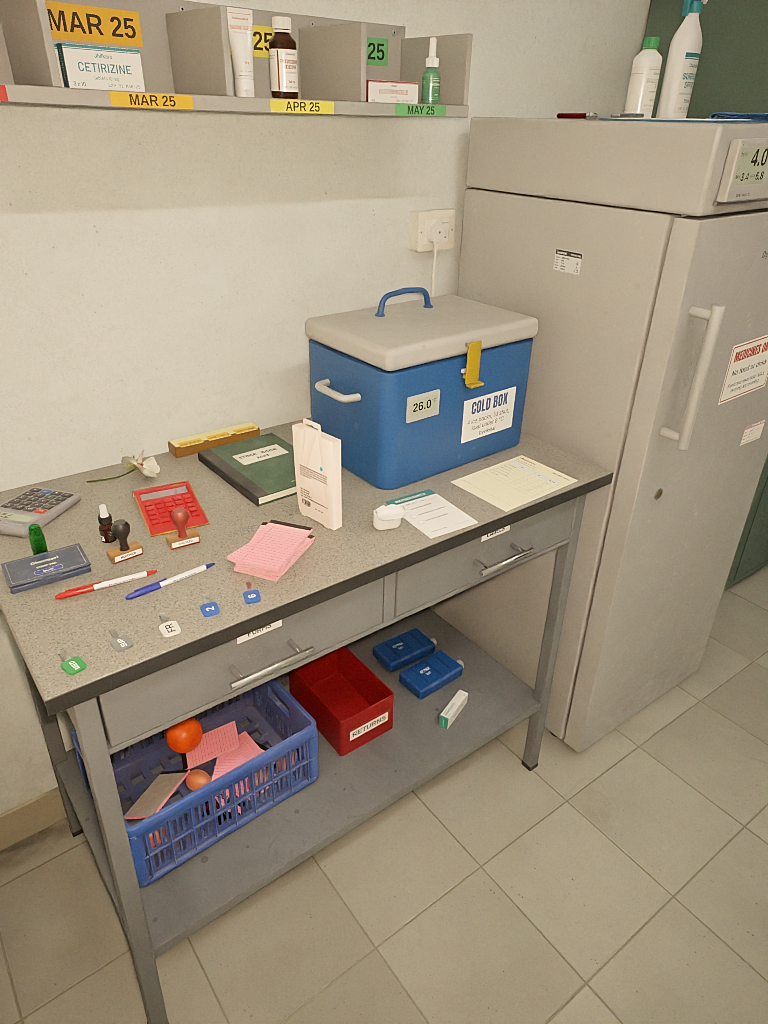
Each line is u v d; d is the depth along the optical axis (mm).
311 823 1450
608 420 1493
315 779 1525
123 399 1396
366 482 1383
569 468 1462
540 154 1446
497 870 1632
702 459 1608
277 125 1364
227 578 1090
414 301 1522
